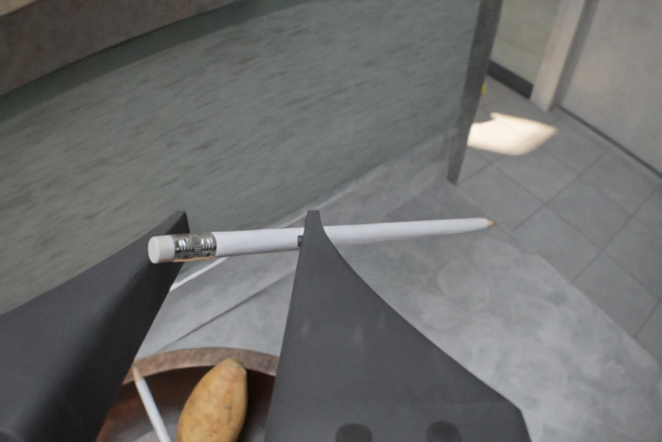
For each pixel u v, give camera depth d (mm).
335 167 438
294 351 75
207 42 269
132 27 233
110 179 289
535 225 1646
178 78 274
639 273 1481
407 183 515
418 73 420
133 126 275
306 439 58
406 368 70
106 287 94
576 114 2094
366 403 63
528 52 2048
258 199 399
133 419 356
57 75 222
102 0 212
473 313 446
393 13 348
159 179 317
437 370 69
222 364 326
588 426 360
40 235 279
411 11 358
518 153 1917
